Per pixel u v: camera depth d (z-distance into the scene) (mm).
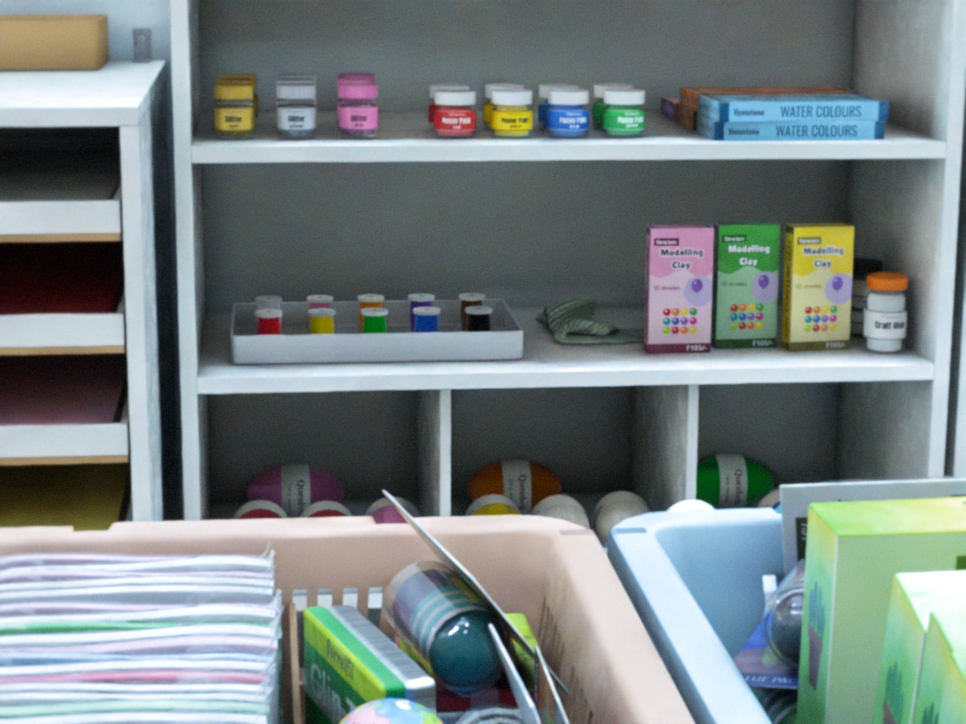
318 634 788
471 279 2686
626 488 2773
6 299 2219
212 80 2592
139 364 2057
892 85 2510
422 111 2614
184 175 2227
